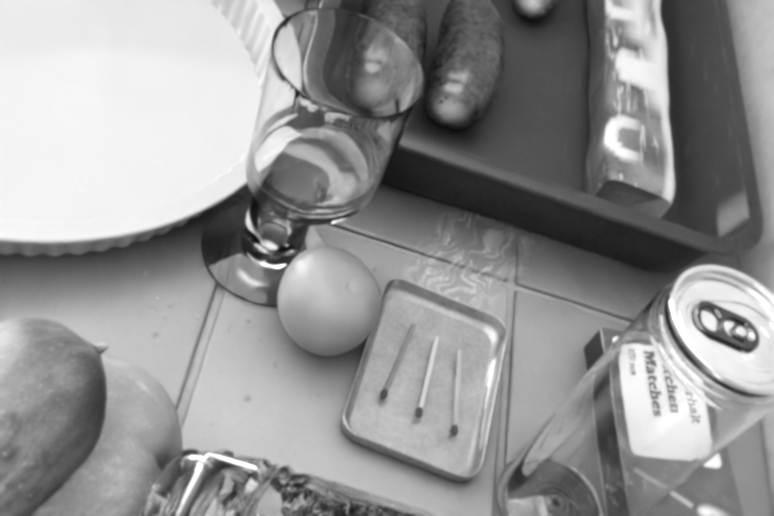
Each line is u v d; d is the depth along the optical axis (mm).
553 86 682
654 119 630
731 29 766
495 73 602
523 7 697
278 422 455
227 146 548
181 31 594
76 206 491
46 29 559
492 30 621
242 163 505
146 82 558
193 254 499
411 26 596
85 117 528
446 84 583
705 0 729
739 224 574
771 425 552
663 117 635
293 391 468
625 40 676
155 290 478
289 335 470
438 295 521
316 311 449
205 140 545
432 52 662
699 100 676
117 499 336
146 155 525
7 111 514
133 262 484
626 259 582
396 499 450
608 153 596
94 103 536
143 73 562
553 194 528
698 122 665
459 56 595
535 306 551
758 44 713
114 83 550
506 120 642
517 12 724
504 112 647
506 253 569
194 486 327
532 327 541
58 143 511
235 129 558
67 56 551
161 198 511
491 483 471
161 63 571
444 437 478
